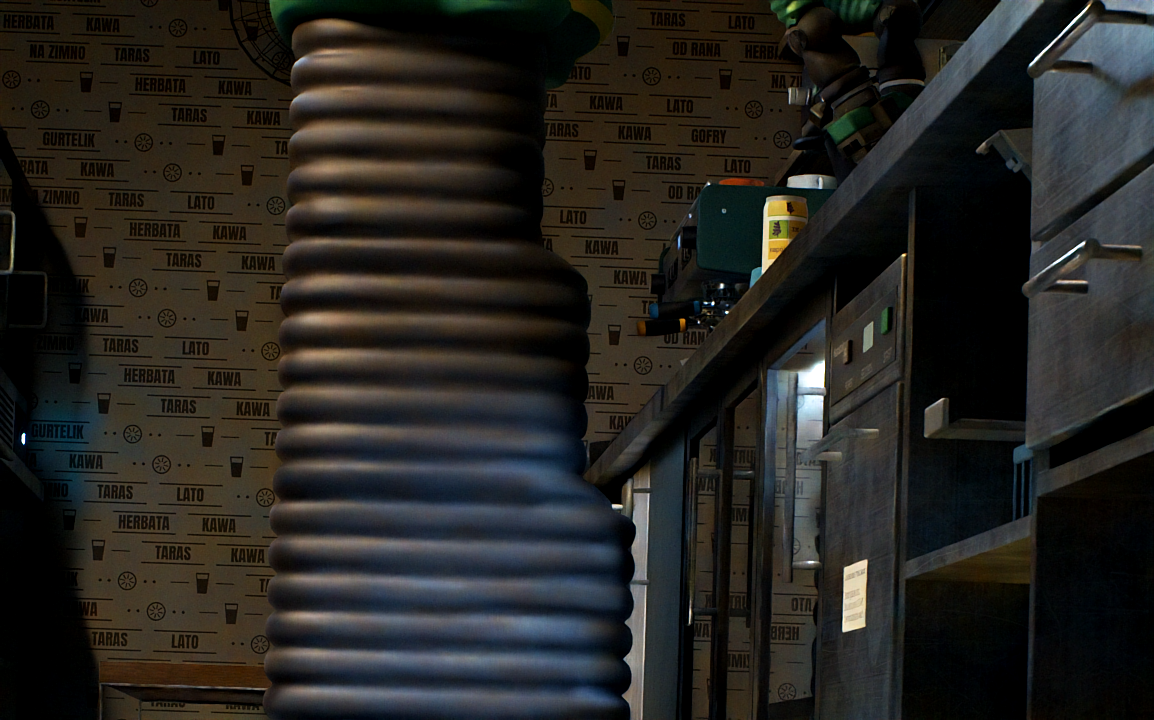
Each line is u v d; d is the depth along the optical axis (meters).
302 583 4.670
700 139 7.582
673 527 5.431
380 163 4.637
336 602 4.659
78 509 7.502
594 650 4.654
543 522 4.642
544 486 4.635
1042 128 2.603
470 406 4.630
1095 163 2.416
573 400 4.670
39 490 7.376
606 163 7.572
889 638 3.317
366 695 4.647
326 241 4.648
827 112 4.429
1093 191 2.422
